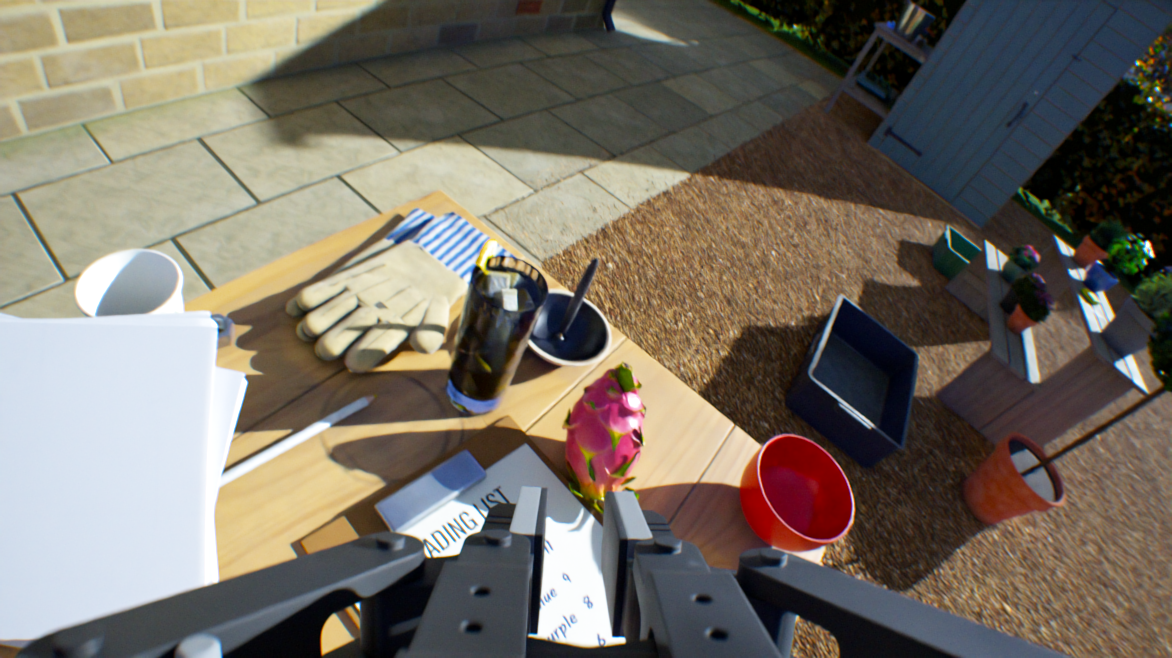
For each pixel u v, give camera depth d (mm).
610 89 3145
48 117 1484
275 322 515
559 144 2484
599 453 474
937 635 63
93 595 284
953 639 62
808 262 2568
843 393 1978
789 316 2209
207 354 345
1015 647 59
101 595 285
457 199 1970
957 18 3562
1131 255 1981
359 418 483
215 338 350
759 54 5229
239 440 426
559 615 421
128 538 300
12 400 294
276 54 2059
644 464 556
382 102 2257
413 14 2505
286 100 2047
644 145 2776
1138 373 1722
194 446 328
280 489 414
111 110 1645
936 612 69
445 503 446
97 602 284
